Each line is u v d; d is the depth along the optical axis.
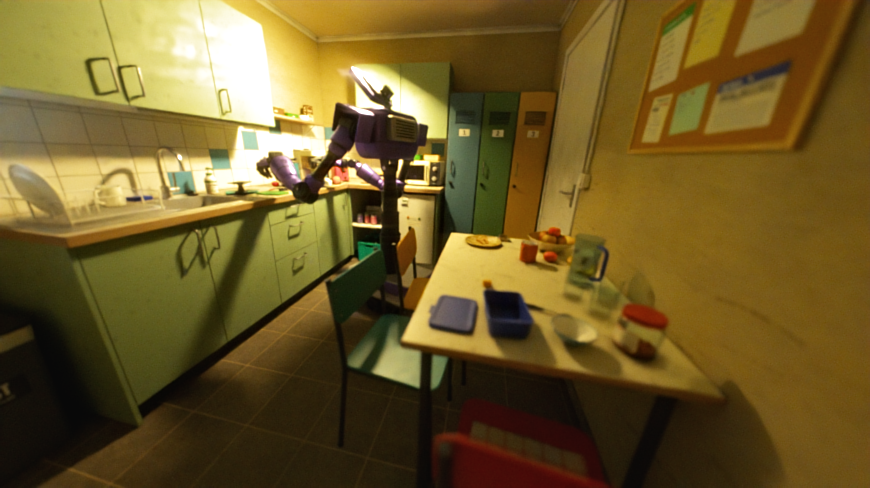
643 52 1.055
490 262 1.268
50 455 1.064
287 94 2.623
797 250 0.484
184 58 1.427
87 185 1.352
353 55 2.937
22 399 0.983
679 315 0.742
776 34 0.546
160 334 1.229
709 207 0.679
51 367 1.188
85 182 1.345
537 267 1.230
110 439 1.130
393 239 2.083
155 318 1.204
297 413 1.272
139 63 1.248
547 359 0.664
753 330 0.545
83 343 1.076
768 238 0.534
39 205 1.019
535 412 1.323
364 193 3.250
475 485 0.447
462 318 0.803
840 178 0.435
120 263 1.067
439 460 0.399
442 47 2.738
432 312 0.824
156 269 1.189
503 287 1.027
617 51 1.283
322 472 1.042
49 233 0.932
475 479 0.439
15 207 1.151
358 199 3.108
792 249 0.491
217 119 1.665
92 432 1.154
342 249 2.812
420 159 2.860
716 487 0.590
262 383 1.428
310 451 1.113
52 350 1.143
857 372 0.395
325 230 2.467
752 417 0.531
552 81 2.628
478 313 0.849
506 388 1.455
